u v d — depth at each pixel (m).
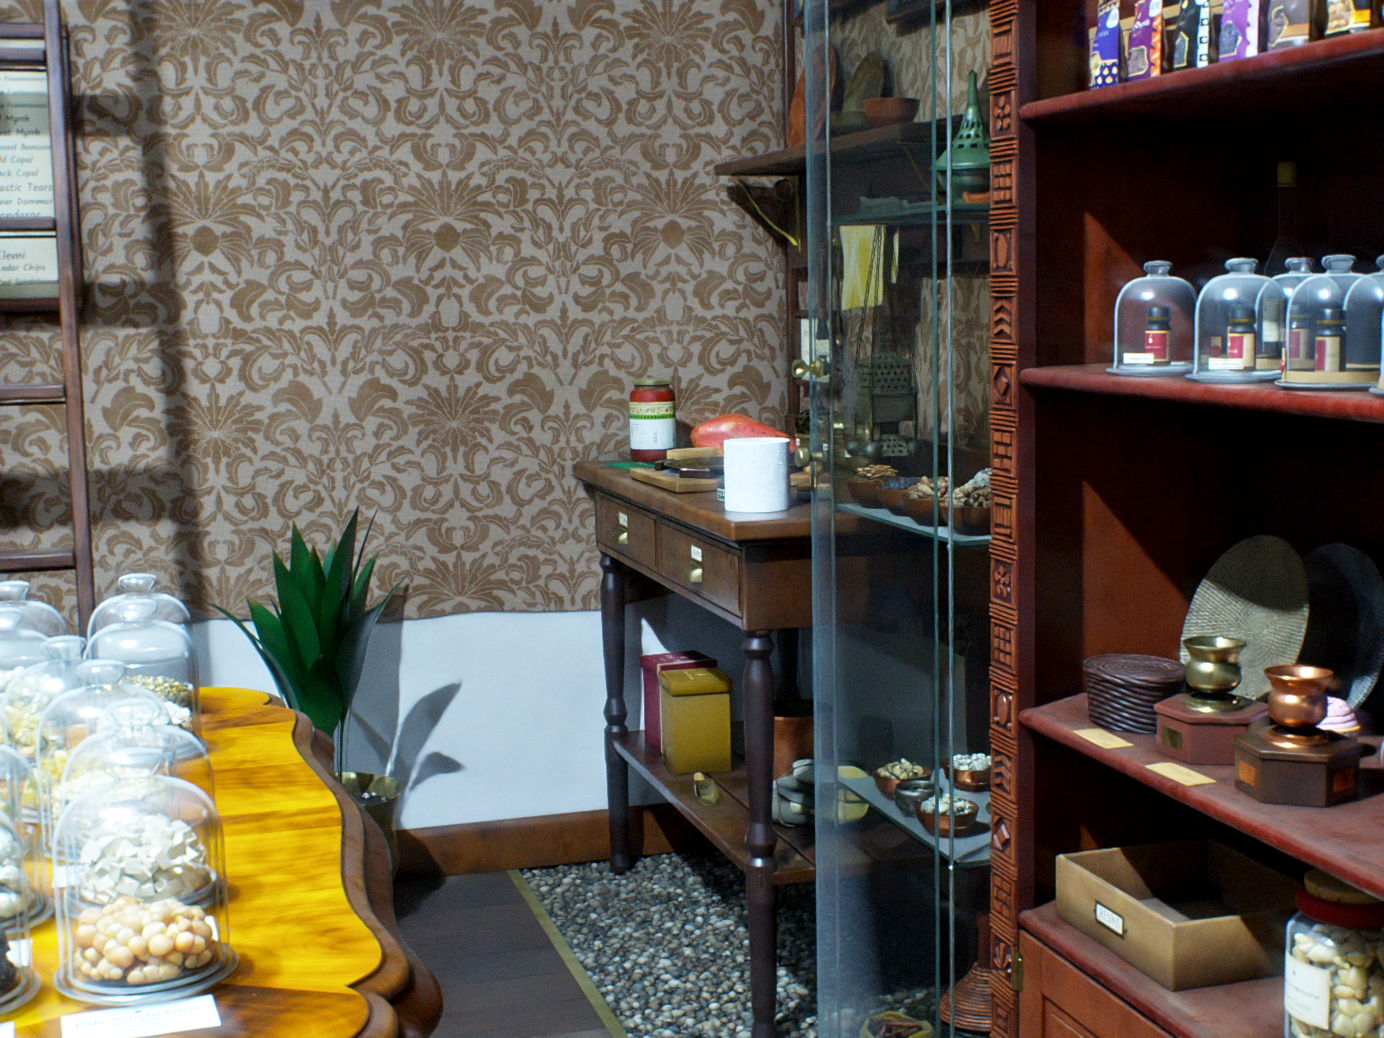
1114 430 2.136
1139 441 2.147
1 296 3.278
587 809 3.710
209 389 3.405
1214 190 2.137
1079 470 2.130
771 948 2.771
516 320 3.548
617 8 3.534
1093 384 1.882
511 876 3.625
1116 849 2.115
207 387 3.404
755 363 3.693
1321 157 1.999
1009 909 2.137
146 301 3.352
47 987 0.996
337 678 3.192
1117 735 1.962
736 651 3.761
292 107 3.388
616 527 3.406
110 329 3.343
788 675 3.690
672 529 3.039
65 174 2.723
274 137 3.385
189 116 3.339
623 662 3.593
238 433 3.424
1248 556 2.027
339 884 1.160
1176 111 1.913
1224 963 1.885
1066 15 2.059
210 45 3.334
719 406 3.683
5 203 3.262
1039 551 2.127
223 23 3.333
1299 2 1.572
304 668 3.254
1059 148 2.075
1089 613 2.155
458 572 3.577
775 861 2.762
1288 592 1.959
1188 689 2.048
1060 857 2.090
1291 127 2.047
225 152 3.360
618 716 3.591
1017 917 2.123
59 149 2.721
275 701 1.695
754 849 2.749
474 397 3.546
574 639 3.661
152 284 3.353
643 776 3.378
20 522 3.338
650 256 3.611
